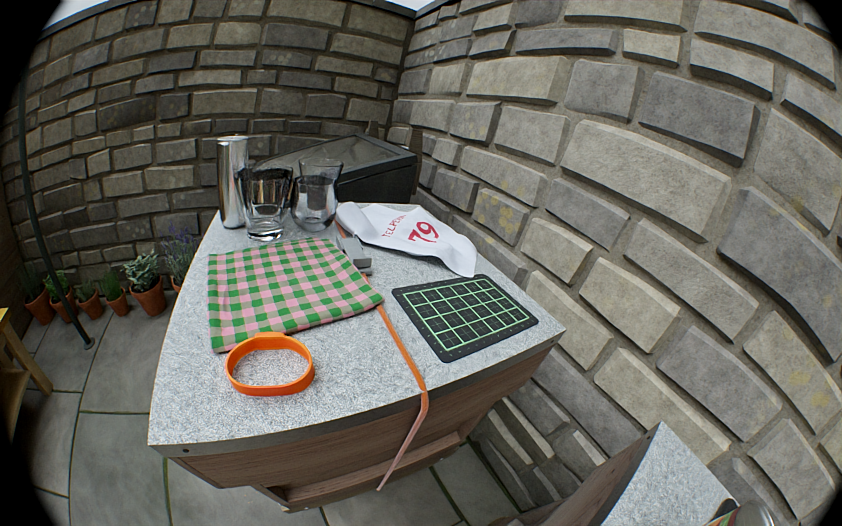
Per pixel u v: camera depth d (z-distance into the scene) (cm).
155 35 39.9
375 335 26.6
